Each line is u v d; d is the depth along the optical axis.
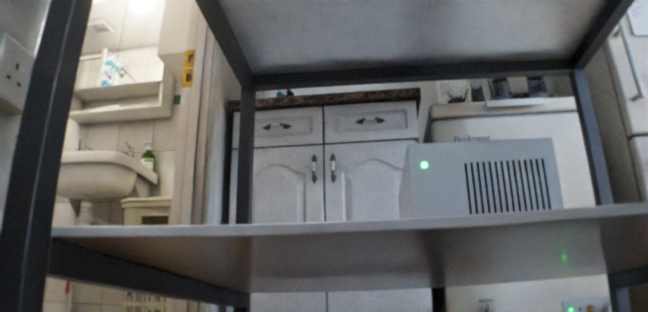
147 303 1.676
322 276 0.836
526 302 1.406
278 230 0.452
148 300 1.934
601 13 1.175
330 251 0.551
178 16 1.888
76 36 0.535
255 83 1.479
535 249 0.605
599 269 1.003
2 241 0.435
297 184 1.624
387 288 1.174
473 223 0.435
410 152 0.794
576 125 1.577
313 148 1.660
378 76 1.445
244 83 1.459
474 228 0.441
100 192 2.047
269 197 1.620
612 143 1.653
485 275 0.940
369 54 1.388
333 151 1.648
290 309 1.484
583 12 1.179
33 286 0.434
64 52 0.511
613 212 0.423
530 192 0.750
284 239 0.470
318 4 1.164
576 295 1.391
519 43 1.329
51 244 0.470
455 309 1.429
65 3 0.531
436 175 0.776
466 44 1.338
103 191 2.035
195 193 1.468
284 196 1.615
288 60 1.413
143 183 2.243
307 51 1.368
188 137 1.524
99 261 0.563
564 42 1.318
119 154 2.007
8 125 0.631
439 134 1.628
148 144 2.405
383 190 1.581
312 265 0.678
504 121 1.615
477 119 1.629
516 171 0.764
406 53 1.384
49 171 0.476
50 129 0.482
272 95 2.412
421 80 1.459
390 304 1.454
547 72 1.409
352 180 1.605
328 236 0.458
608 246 0.627
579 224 0.449
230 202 1.629
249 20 1.219
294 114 1.713
